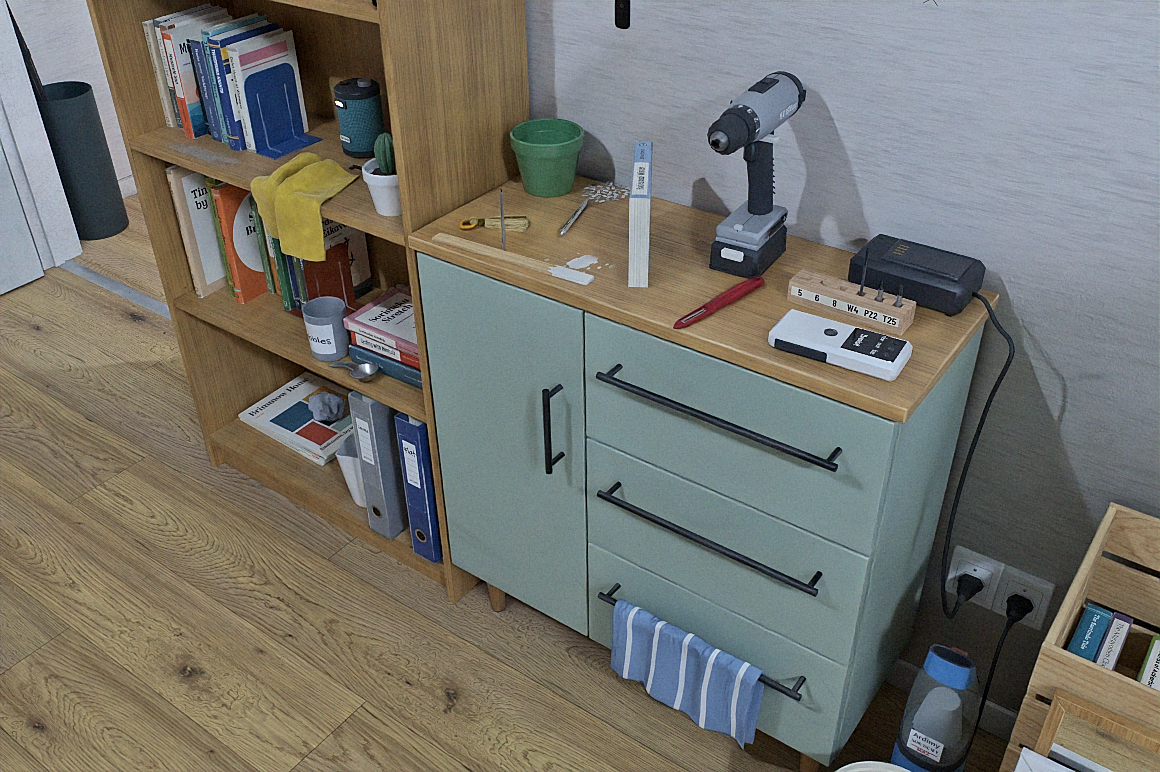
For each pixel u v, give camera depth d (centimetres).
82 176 316.0
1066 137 123.8
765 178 138.2
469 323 154.6
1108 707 118.0
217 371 225.8
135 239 327.4
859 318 130.6
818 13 134.7
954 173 134.0
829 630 140.0
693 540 141.8
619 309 135.1
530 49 165.1
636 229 134.6
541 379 150.9
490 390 159.1
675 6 146.4
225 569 208.1
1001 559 157.4
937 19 126.3
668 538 150.7
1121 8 114.2
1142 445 136.0
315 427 227.2
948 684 138.5
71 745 174.8
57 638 194.1
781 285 139.2
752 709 153.7
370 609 198.8
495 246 149.7
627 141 162.3
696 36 146.7
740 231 138.4
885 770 145.5
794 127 144.3
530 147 156.7
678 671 156.6
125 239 327.6
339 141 188.4
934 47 128.0
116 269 311.5
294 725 177.4
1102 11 115.4
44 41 314.9
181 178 197.9
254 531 217.0
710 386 132.2
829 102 139.5
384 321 185.6
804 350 123.7
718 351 128.4
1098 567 143.9
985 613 163.9
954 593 164.2
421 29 144.0
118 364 269.4
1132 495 140.1
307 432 225.8
